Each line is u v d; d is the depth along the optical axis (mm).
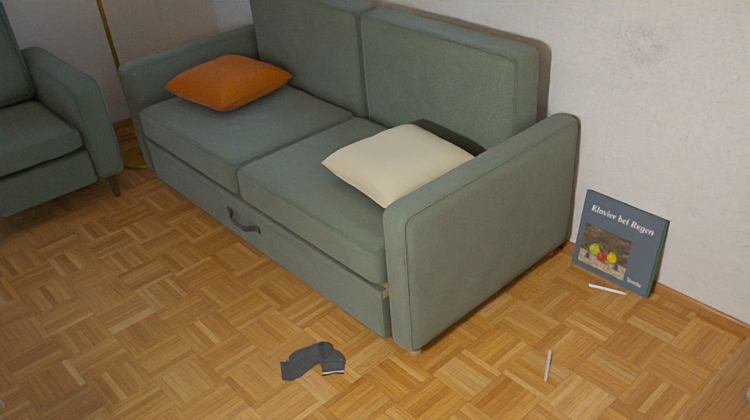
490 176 2102
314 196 2319
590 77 2305
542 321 2370
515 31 2457
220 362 2273
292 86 3256
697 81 2036
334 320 2423
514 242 2350
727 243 2189
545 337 2303
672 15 2007
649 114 2200
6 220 3087
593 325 2342
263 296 2553
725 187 2113
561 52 2349
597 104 2330
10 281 2701
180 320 2460
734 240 2166
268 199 2423
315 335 2362
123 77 3015
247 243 2848
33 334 2432
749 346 1226
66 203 3189
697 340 2259
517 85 2255
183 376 2227
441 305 2164
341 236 2158
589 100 2348
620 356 2215
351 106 2962
